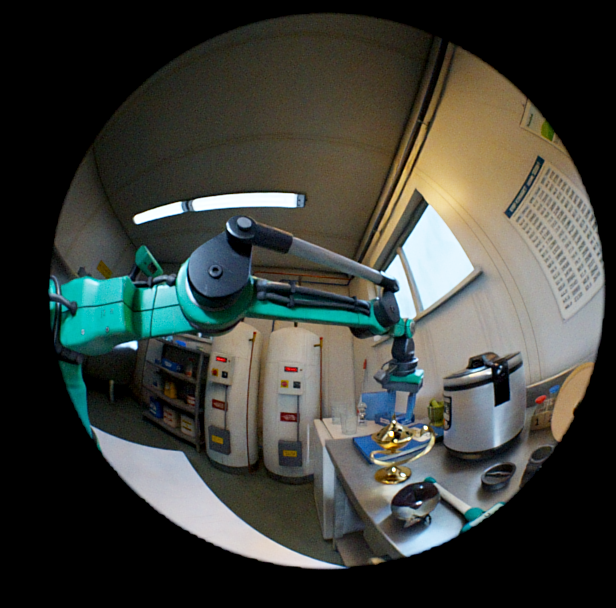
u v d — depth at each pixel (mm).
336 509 209
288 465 774
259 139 980
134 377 1050
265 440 984
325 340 2158
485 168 329
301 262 2578
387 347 1257
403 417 599
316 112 804
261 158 1162
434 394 630
